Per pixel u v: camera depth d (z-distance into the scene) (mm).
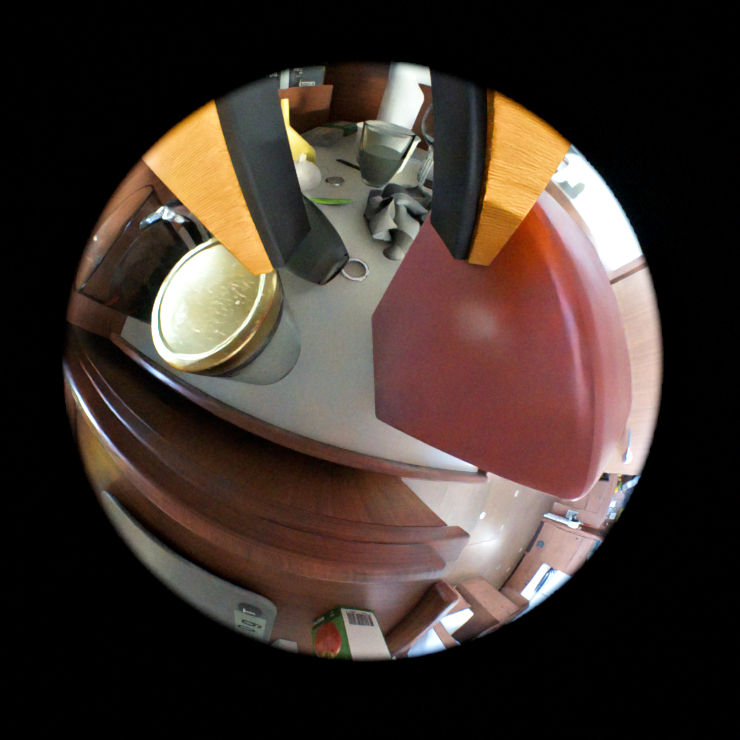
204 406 136
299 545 62
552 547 724
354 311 202
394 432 186
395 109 180
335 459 151
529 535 1070
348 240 219
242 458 130
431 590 73
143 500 52
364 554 67
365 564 59
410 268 67
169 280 68
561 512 1023
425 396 59
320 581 69
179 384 134
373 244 224
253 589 56
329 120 309
